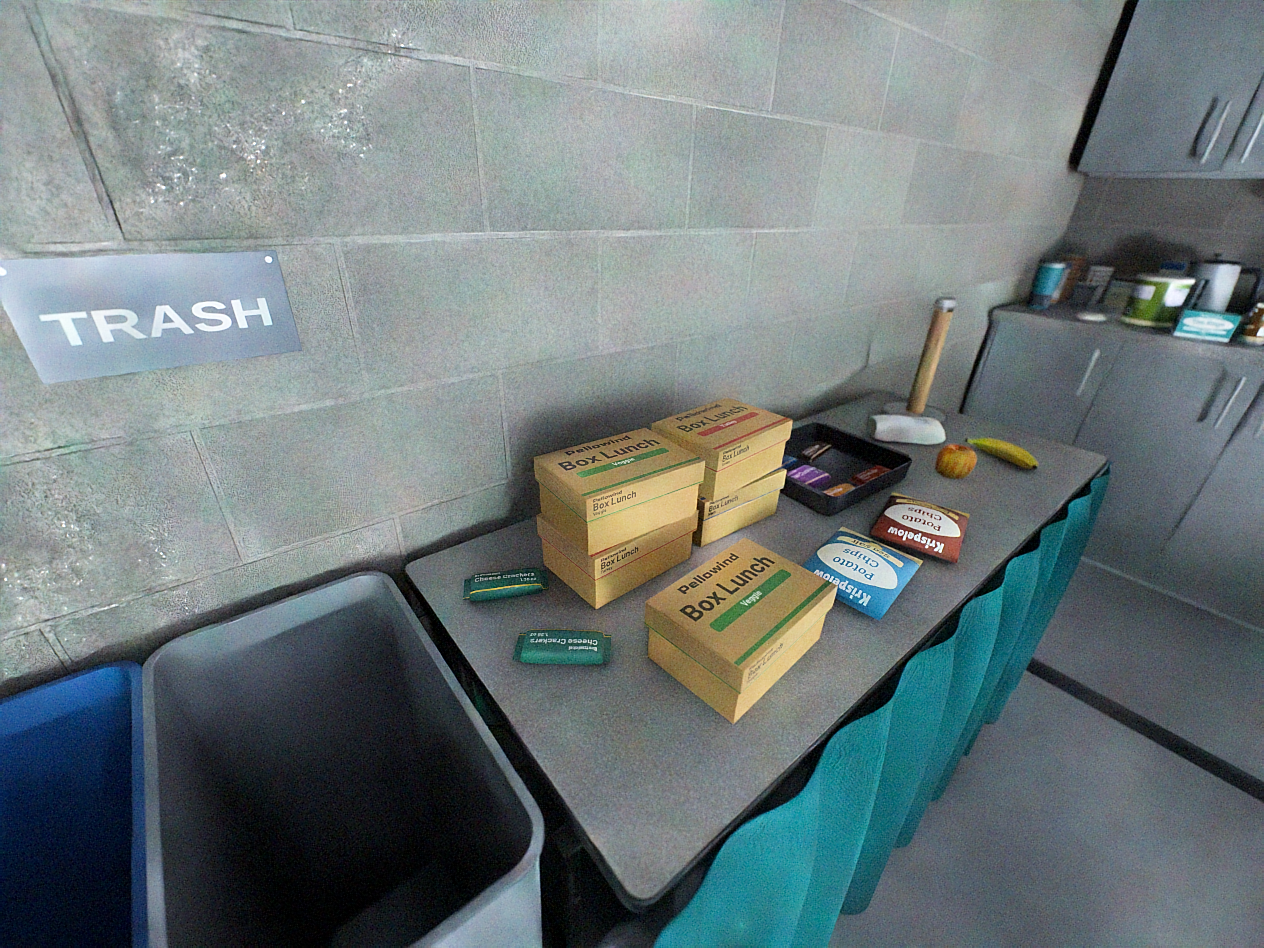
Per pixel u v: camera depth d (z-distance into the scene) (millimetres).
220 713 749
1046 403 2100
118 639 684
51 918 706
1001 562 923
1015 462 1262
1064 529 1071
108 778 689
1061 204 2203
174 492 662
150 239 563
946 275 1782
